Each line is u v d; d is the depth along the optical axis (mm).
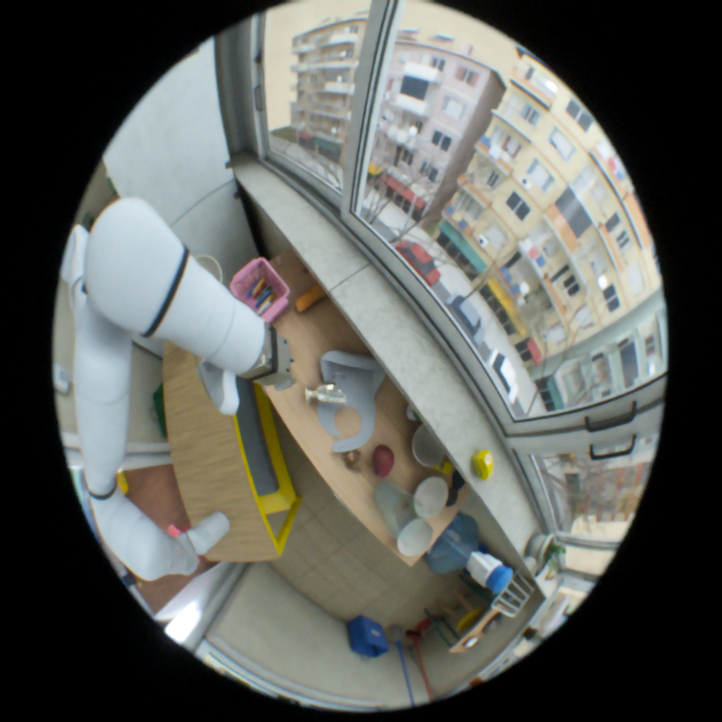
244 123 551
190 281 93
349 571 937
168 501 746
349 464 508
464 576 953
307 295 589
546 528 337
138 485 627
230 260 1076
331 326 624
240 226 948
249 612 333
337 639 474
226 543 410
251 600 426
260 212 974
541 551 234
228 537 423
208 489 470
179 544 134
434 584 928
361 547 1024
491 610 375
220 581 458
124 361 56
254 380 239
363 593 867
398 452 540
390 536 451
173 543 106
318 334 609
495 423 442
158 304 69
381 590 891
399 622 737
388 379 603
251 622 275
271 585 659
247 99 367
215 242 871
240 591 428
